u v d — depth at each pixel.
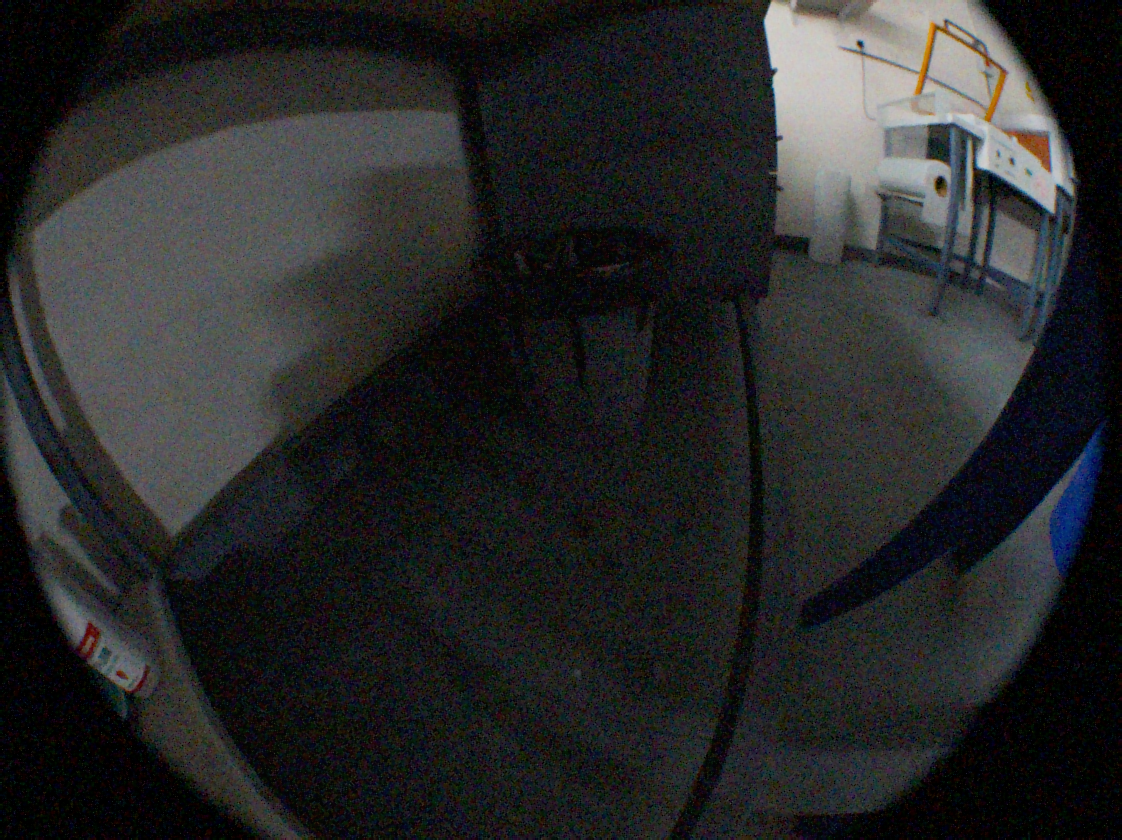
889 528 0.272
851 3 0.440
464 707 0.215
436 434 0.600
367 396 0.451
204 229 0.255
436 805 0.106
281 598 0.302
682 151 0.501
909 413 0.422
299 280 0.413
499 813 0.106
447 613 0.314
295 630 0.265
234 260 0.308
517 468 0.510
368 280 0.537
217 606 0.247
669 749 0.157
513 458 0.529
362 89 0.411
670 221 0.582
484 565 0.370
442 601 0.328
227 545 0.236
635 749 0.164
